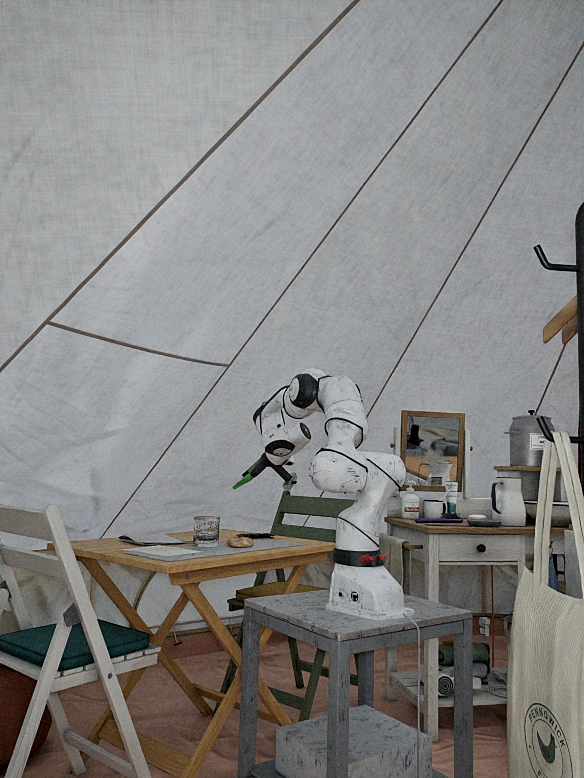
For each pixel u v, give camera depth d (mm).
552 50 1893
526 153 2148
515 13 1769
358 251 2198
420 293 2472
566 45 1900
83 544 2007
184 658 3115
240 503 3110
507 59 1861
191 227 1743
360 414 1675
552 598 879
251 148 1648
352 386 1735
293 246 2045
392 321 2529
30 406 1944
